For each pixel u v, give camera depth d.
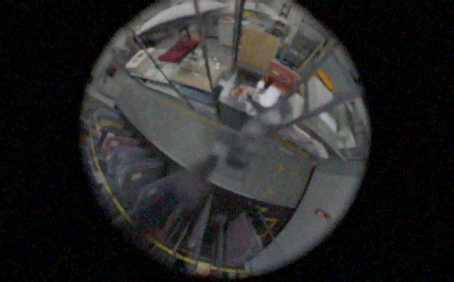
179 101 1.740
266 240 1.066
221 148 0.474
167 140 1.578
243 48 0.510
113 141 0.717
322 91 0.337
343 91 0.807
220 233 0.861
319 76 0.868
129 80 2.036
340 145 0.310
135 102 1.785
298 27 0.724
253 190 1.400
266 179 1.437
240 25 0.393
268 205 1.319
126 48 2.165
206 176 0.141
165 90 1.402
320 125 0.351
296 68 2.011
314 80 0.356
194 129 1.620
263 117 0.237
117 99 1.877
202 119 1.656
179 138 1.587
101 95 1.099
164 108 1.715
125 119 1.686
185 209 1.303
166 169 1.466
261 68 0.621
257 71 0.634
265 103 0.725
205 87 0.736
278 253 0.557
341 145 0.300
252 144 0.261
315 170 1.303
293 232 0.780
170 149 1.545
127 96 1.859
